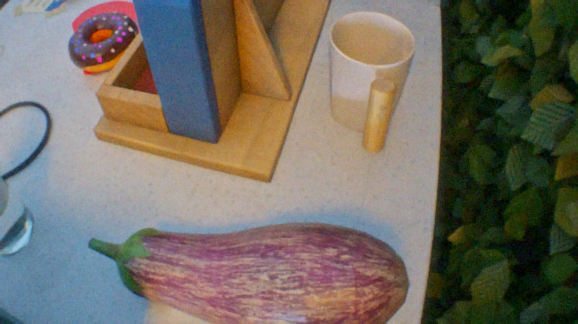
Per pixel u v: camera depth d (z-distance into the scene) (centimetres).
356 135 46.3
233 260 29.5
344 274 26.2
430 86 50.8
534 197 34.8
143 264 31.6
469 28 79.8
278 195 41.8
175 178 43.3
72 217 40.2
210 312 29.2
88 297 34.7
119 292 35.2
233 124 45.4
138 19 33.5
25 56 57.4
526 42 52.6
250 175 42.3
